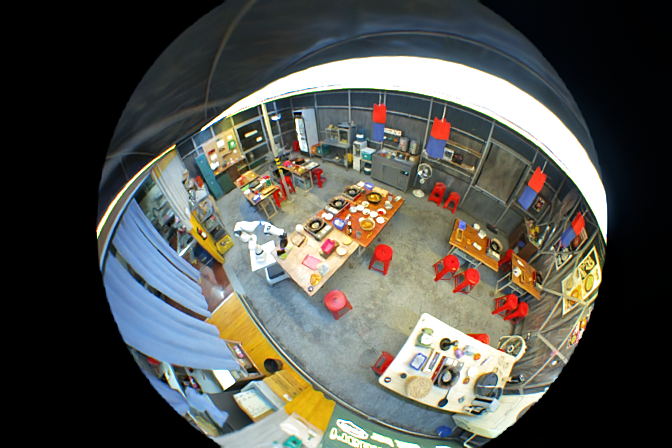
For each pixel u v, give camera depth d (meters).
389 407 1.107
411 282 2.484
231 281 2.439
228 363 0.688
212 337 0.798
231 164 4.211
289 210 3.767
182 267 1.092
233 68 0.506
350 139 4.291
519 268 1.629
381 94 3.135
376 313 2.170
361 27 0.369
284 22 0.222
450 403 0.646
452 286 2.348
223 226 2.985
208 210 2.658
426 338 1.207
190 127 1.191
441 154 1.689
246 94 0.356
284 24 0.237
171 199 1.317
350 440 0.393
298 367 1.520
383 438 0.483
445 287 2.354
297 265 1.934
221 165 4.176
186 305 0.765
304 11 0.170
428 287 2.393
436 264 2.503
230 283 2.410
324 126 5.077
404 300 2.281
